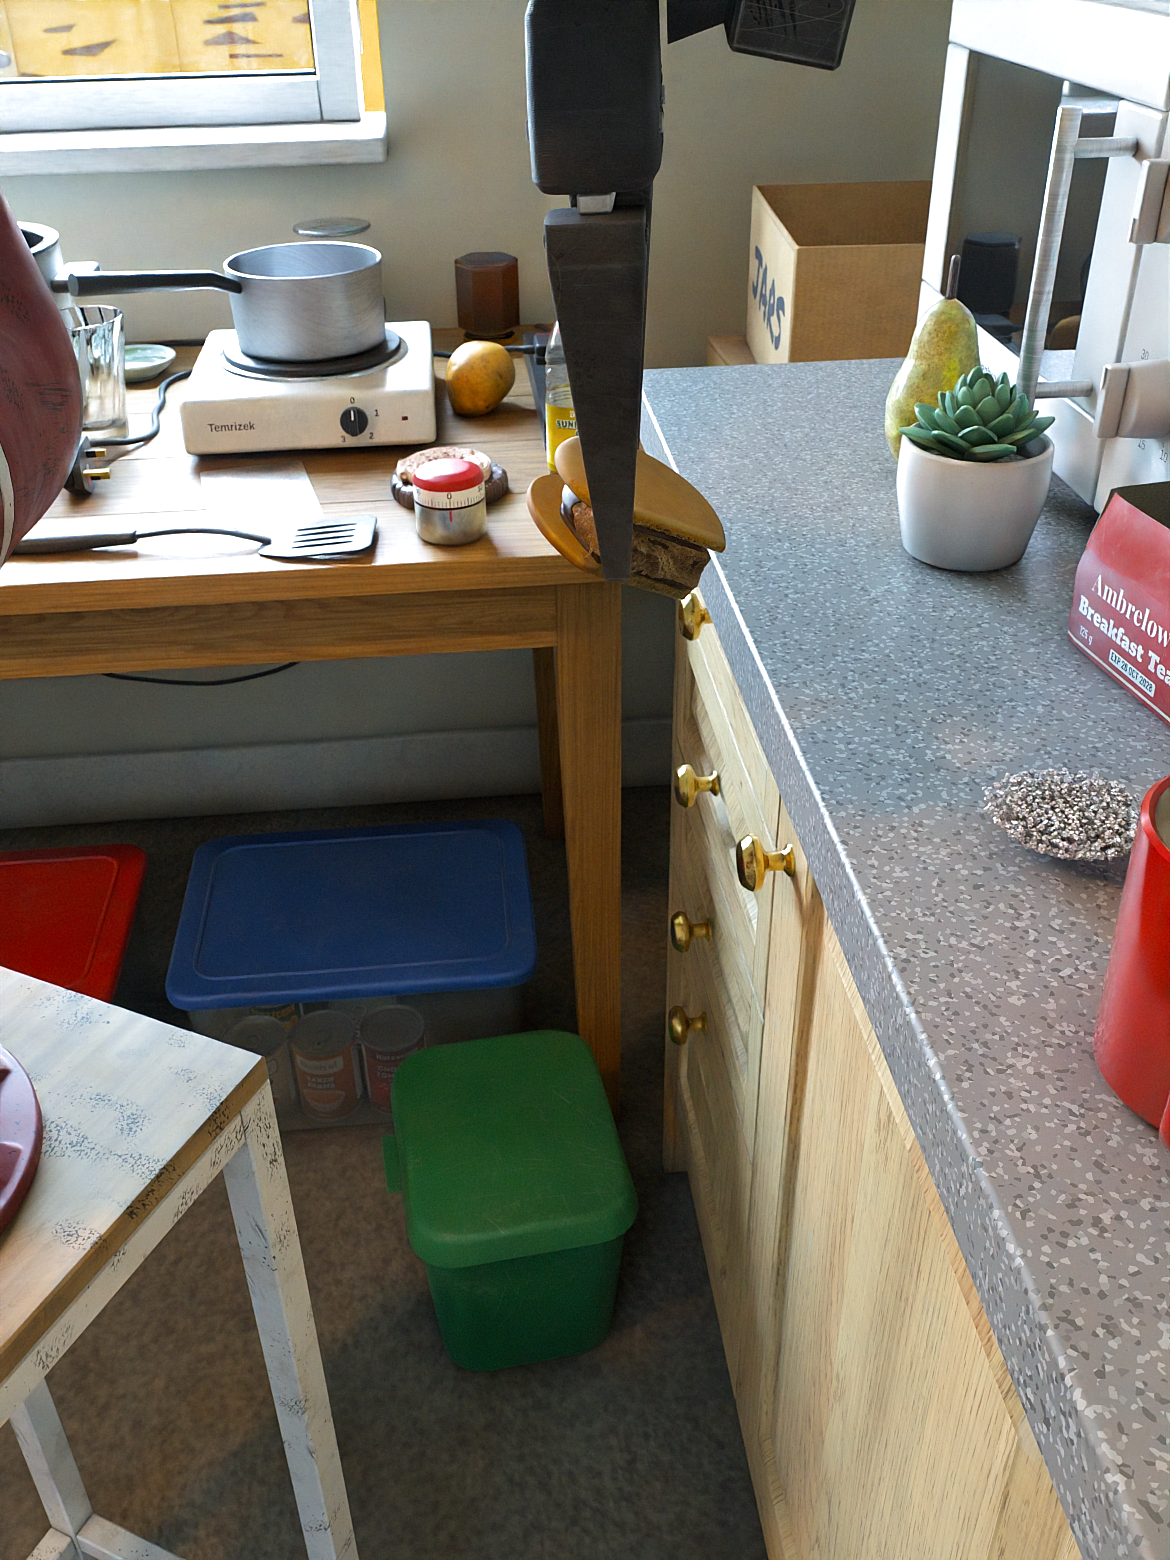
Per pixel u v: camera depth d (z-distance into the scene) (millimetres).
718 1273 1238
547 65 393
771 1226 976
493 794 2245
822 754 628
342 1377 1386
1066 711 656
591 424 441
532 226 1802
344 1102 1656
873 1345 726
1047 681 680
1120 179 760
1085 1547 364
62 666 1270
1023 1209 415
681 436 981
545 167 399
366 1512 1271
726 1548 1239
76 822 2199
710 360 1740
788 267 1402
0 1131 663
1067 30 811
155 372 1632
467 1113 1378
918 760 623
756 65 1725
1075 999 491
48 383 591
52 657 1264
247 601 1201
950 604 752
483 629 1290
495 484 1303
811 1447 897
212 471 1387
